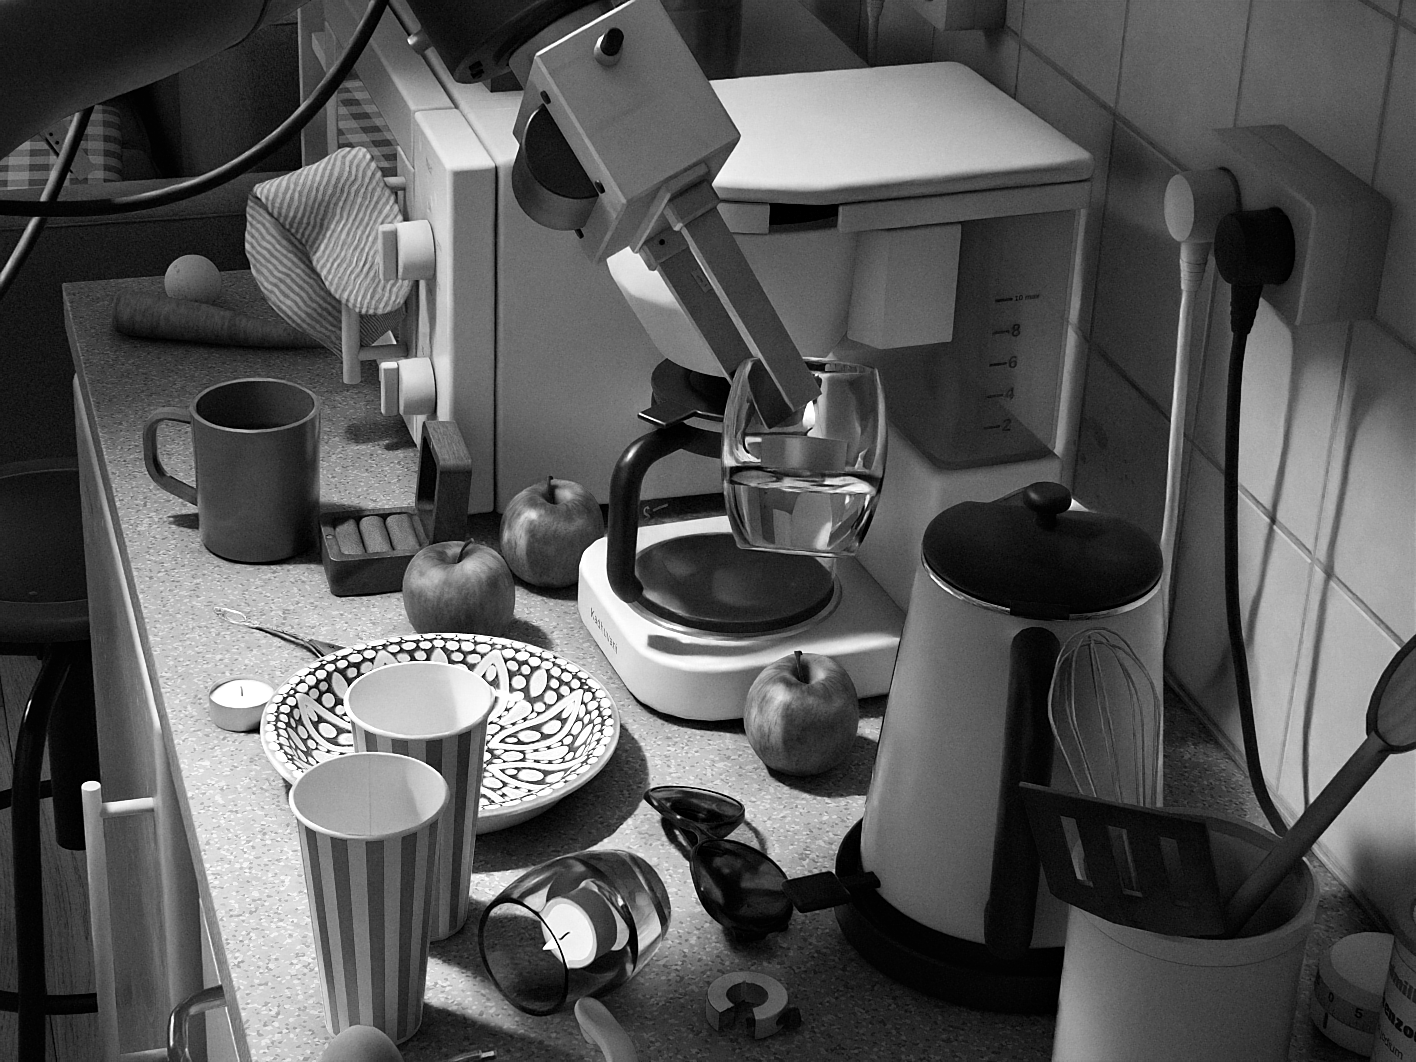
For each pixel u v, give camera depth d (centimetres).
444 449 173.6
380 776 134.1
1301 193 139.7
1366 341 143.0
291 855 148.8
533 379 178.5
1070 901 115.3
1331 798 123.2
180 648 167.9
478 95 181.9
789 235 150.1
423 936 132.7
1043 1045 136.9
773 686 155.6
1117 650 133.7
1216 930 112.6
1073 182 153.9
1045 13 177.6
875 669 164.0
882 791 141.2
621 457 157.1
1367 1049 136.5
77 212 117.0
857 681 163.9
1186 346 150.1
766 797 155.8
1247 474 157.1
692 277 124.9
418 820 134.2
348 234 183.5
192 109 356.3
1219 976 120.1
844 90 162.4
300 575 176.6
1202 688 165.3
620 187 114.3
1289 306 141.3
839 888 141.0
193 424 175.2
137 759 188.7
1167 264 164.3
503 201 172.4
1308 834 123.8
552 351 178.0
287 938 142.2
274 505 175.8
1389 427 141.6
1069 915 125.6
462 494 173.2
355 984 132.3
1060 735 134.3
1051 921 137.9
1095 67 171.2
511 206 172.6
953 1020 138.4
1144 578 134.2
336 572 173.6
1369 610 145.4
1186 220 145.3
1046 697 127.6
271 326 206.6
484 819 147.7
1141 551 136.2
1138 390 169.8
